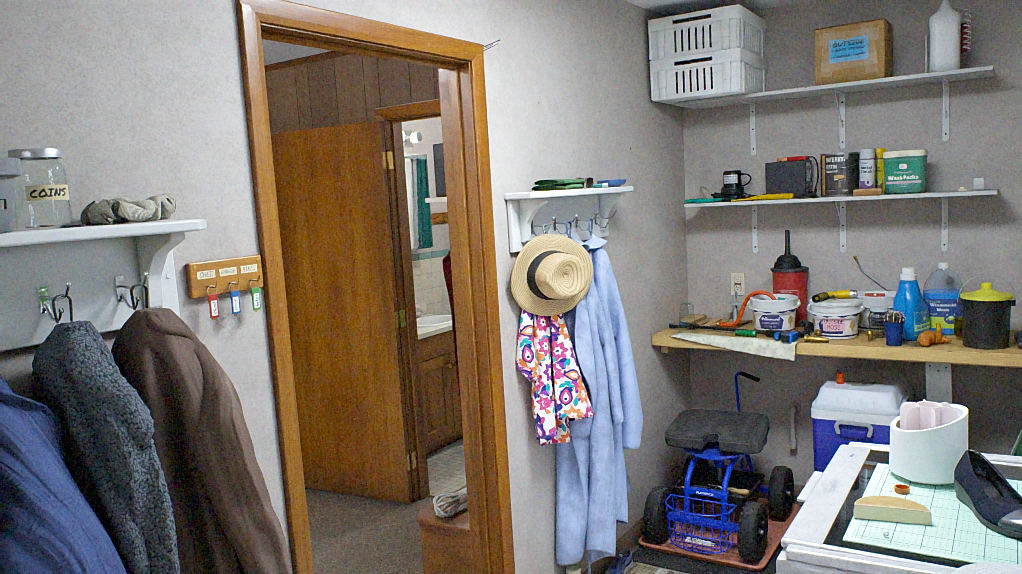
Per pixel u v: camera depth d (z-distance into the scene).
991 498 1.535
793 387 3.855
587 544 2.898
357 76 4.036
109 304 1.450
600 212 3.149
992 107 3.237
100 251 1.434
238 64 1.704
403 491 4.207
